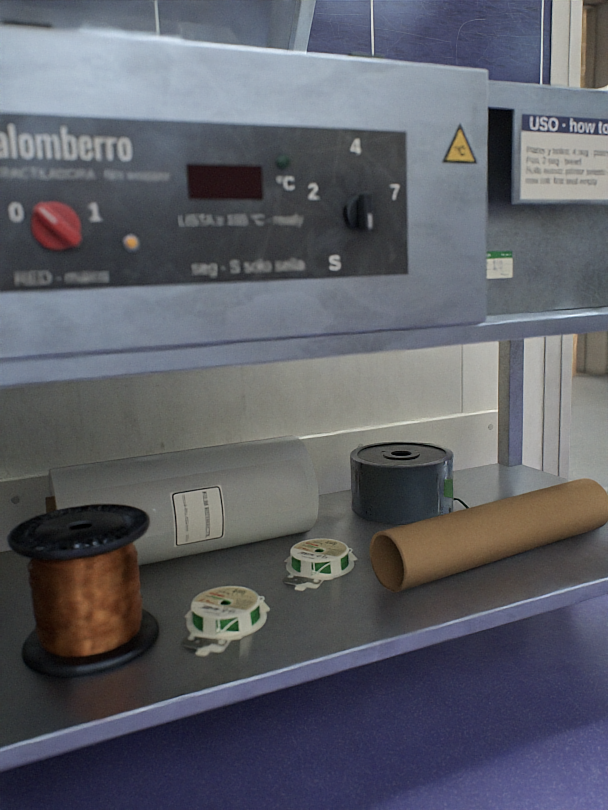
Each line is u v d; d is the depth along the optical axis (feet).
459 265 2.651
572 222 3.215
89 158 2.062
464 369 5.547
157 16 4.235
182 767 3.218
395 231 2.509
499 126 2.977
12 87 1.961
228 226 2.261
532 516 3.514
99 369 2.199
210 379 4.714
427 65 2.473
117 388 4.474
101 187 2.088
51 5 3.998
